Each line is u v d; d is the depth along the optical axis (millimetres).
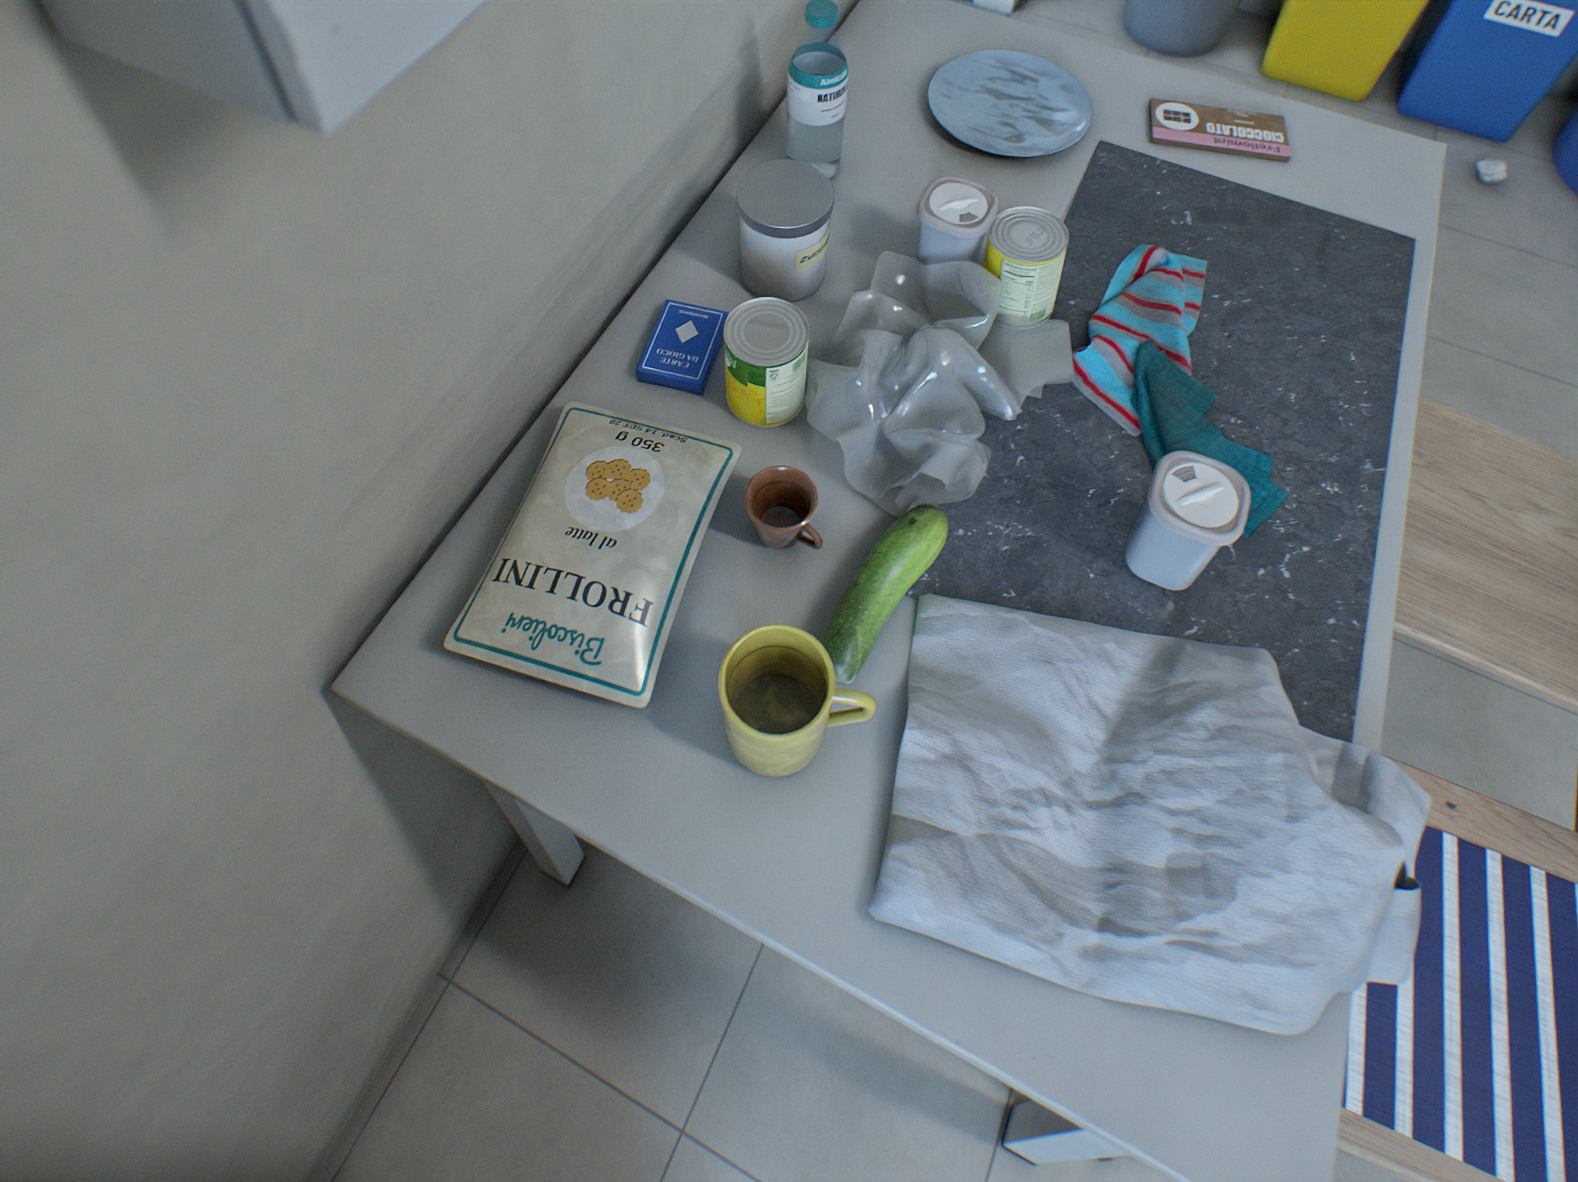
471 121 767
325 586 804
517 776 788
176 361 594
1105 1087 674
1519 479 1304
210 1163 957
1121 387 1030
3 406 506
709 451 929
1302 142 1281
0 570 536
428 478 886
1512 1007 943
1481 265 2156
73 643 597
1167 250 1154
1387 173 1248
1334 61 2440
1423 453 1325
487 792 1262
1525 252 2183
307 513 752
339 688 828
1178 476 841
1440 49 2311
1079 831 770
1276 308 1102
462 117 755
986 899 721
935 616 864
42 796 616
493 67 768
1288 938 687
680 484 890
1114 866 747
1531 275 2141
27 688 578
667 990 1313
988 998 704
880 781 792
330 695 865
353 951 1076
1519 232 2221
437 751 802
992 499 947
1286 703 771
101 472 573
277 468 705
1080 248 1153
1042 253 1011
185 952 804
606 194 1001
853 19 1427
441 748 800
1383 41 2355
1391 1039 925
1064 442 988
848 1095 1249
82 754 633
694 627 867
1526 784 1496
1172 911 713
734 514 935
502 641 814
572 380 1026
